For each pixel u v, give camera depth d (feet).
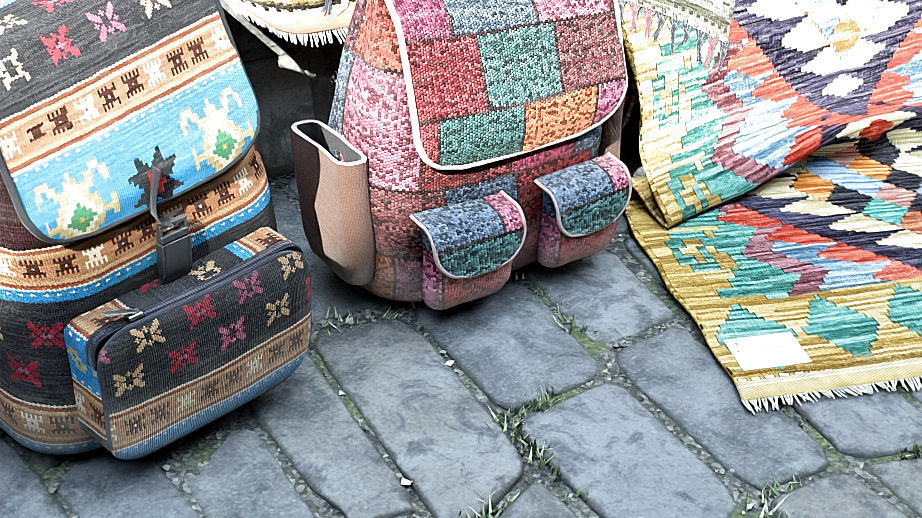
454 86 4.301
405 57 4.226
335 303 4.699
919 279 4.903
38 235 3.428
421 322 4.634
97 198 3.527
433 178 4.385
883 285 4.863
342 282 4.800
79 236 3.535
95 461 4.000
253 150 4.025
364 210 4.402
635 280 4.882
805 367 4.454
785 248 5.038
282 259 3.940
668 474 4.048
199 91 3.741
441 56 4.287
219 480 3.965
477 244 4.423
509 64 4.399
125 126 3.587
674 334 4.616
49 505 3.836
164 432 3.869
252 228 4.009
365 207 4.399
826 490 4.008
